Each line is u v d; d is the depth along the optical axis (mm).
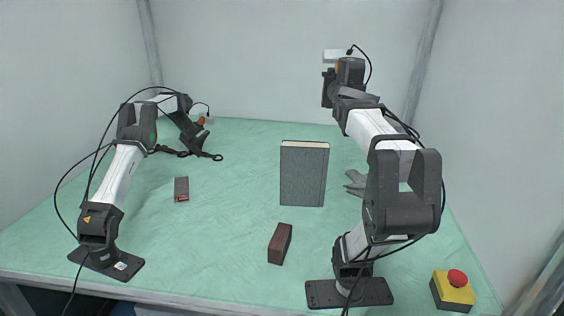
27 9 875
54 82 984
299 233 873
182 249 811
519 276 638
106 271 732
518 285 639
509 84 730
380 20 1298
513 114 705
